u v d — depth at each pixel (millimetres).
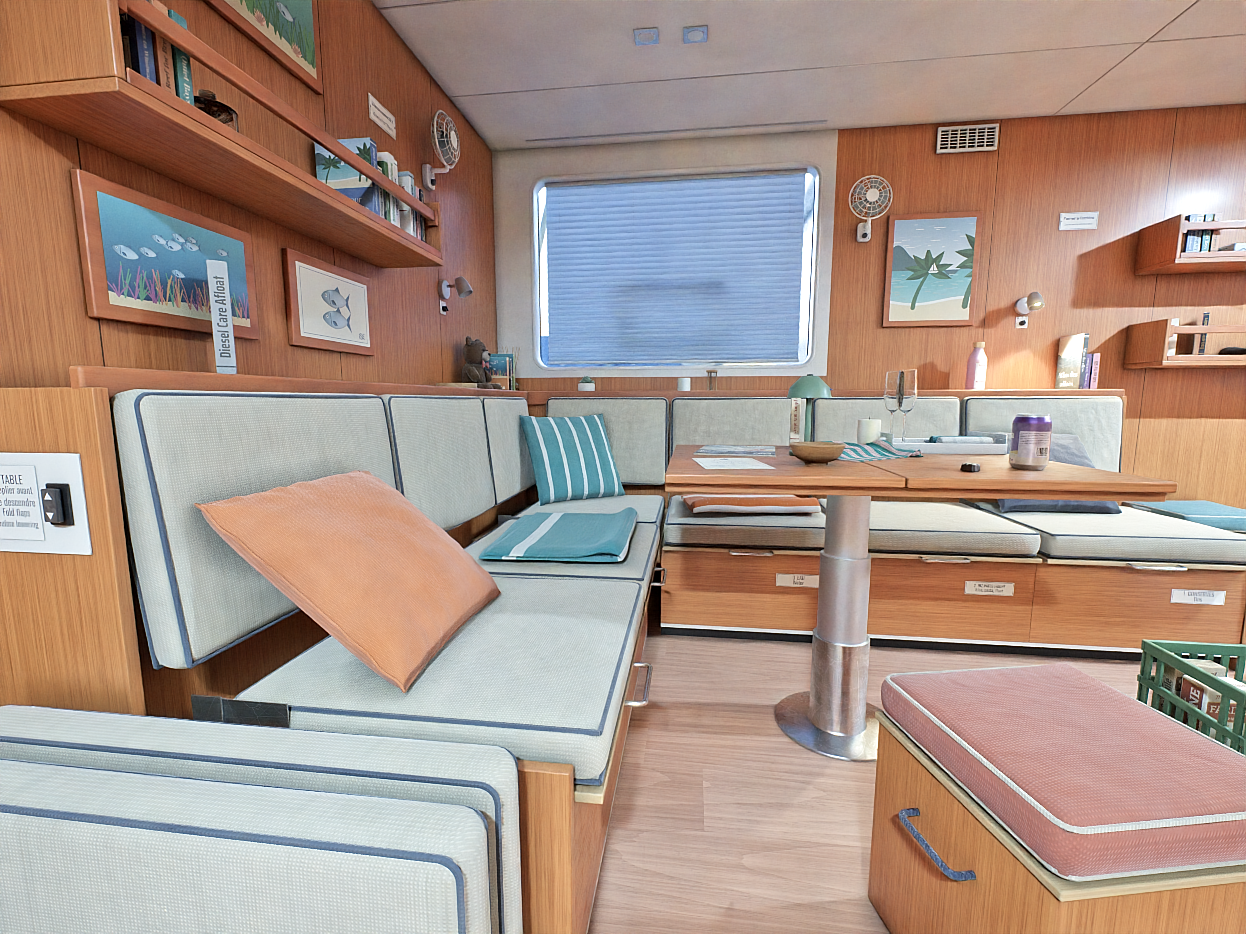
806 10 1719
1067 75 2064
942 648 1917
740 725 1474
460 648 920
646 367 2721
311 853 511
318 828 527
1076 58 1961
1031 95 2199
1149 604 1772
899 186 2469
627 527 1590
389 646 791
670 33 1826
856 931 902
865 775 1277
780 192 2581
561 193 2719
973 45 1889
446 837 515
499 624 1016
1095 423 2231
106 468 719
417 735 735
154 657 779
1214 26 1794
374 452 1243
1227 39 1859
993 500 2402
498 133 2507
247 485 887
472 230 2471
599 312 2772
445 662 873
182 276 1057
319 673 841
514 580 1284
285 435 980
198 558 795
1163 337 2233
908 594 1870
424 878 494
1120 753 682
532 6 1700
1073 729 732
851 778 1267
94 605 743
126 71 762
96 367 721
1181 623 1767
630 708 1435
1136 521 1863
